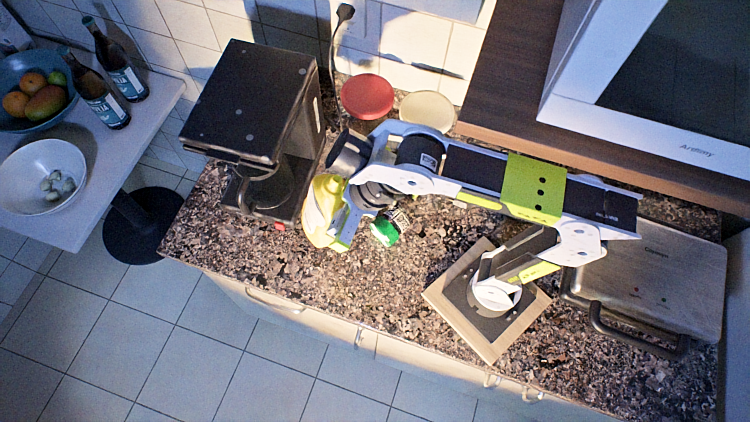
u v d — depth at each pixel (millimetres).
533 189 555
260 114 818
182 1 1141
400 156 565
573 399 906
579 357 940
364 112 984
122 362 1778
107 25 1342
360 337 1295
